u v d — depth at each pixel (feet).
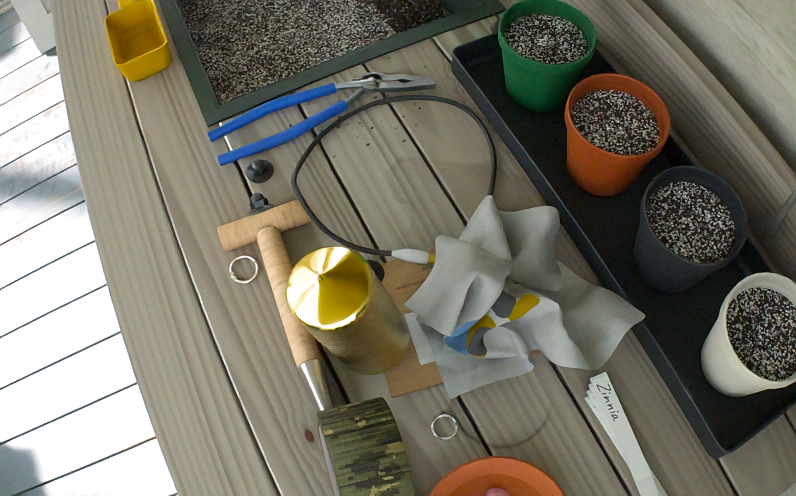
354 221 2.165
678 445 1.779
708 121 2.072
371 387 1.914
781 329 1.657
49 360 4.955
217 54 2.881
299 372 1.901
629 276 2.021
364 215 2.174
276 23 2.949
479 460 1.727
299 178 2.251
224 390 1.926
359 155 2.282
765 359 1.619
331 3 2.991
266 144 2.282
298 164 2.234
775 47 1.866
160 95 2.466
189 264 2.123
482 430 1.842
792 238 1.885
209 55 2.882
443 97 2.382
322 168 2.265
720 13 2.016
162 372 1.957
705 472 1.734
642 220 1.800
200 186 2.258
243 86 2.780
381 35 2.875
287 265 2.031
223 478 1.804
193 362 1.969
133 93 2.482
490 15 2.559
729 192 1.820
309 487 1.787
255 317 2.029
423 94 2.393
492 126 2.287
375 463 1.484
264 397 1.912
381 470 1.481
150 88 2.487
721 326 1.636
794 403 1.690
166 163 2.313
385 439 1.515
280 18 2.963
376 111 2.366
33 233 5.522
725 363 1.663
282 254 2.044
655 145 1.953
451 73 2.434
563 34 2.169
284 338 1.994
